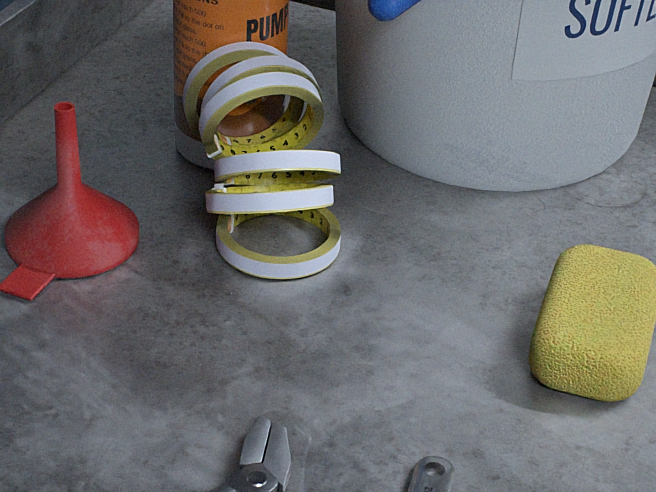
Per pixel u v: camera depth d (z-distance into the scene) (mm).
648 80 1051
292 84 939
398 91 1022
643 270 908
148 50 1196
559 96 994
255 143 1023
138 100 1128
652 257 990
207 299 925
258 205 912
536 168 1033
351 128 1100
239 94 930
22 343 880
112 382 855
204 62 980
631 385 851
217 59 974
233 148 991
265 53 980
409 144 1042
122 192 1021
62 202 937
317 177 986
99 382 854
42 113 1104
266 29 989
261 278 947
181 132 1048
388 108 1038
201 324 904
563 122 1010
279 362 878
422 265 968
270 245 978
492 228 1009
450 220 1014
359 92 1060
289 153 923
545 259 981
